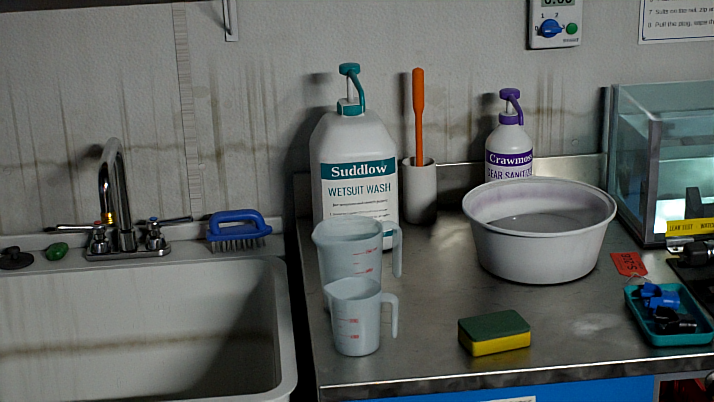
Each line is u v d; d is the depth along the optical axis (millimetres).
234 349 2096
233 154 2099
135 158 2082
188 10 1993
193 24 2003
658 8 2079
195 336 2080
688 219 1950
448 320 1735
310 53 2044
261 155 2105
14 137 2043
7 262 2042
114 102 2039
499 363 1608
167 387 2105
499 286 1840
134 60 2015
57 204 2099
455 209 2156
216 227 2061
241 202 2135
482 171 2147
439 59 2074
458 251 1974
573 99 2129
